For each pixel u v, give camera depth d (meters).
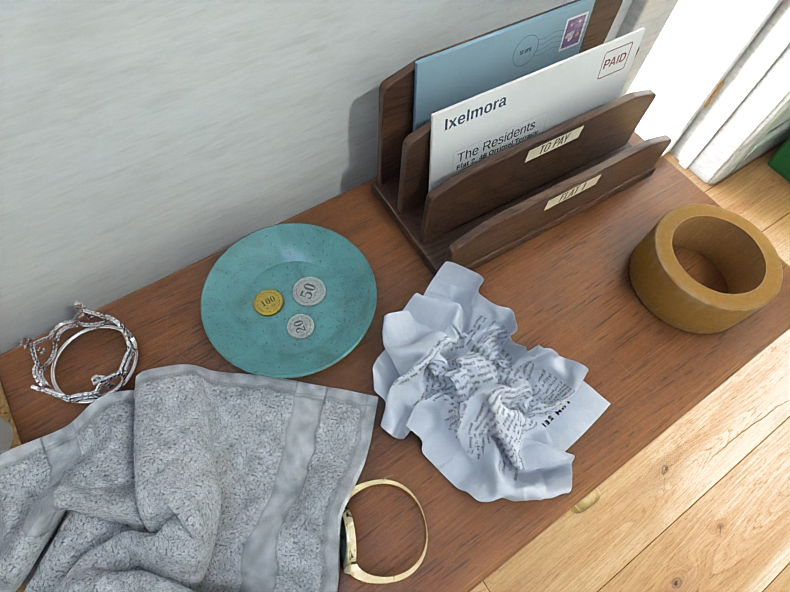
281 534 0.316
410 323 0.396
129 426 0.350
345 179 0.499
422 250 0.438
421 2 0.381
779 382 1.288
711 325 0.408
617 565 1.069
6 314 0.386
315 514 0.317
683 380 0.405
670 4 0.561
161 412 0.338
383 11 0.368
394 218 0.460
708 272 0.456
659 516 1.120
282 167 0.434
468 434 0.350
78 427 0.358
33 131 0.292
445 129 0.381
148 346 0.395
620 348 0.416
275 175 0.437
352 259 0.414
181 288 0.421
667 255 0.404
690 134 1.567
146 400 0.343
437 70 0.379
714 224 0.433
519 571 1.054
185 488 0.299
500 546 0.341
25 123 0.286
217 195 0.416
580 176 0.422
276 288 0.415
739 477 1.169
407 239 0.457
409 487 0.356
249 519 0.334
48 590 0.300
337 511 0.314
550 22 0.407
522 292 0.436
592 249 0.462
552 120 0.448
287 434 0.363
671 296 0.404
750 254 0.423
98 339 0.396
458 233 0.448
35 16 0.249
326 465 0.350
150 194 0.376
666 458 1.181
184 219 0.416
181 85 0.322
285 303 0.408
